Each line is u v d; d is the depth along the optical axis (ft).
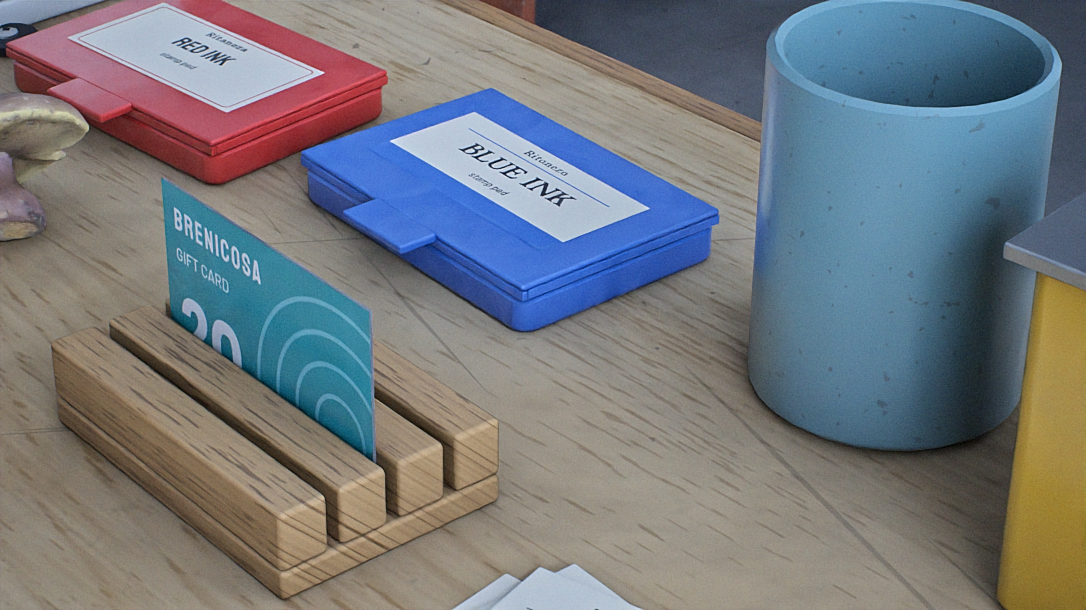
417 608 1.849
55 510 1.953
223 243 1.964
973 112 1.881
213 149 2.408
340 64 2.563
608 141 2.536
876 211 1.923
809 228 1.964
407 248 2.230
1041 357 1.733
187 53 2.580
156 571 1.885
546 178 2.342
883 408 2.008
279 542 1.827
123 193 2.424
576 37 10.033
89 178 2.451
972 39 2.064
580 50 2.731
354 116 2.540
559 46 2.739
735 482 2.001
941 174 1.901
